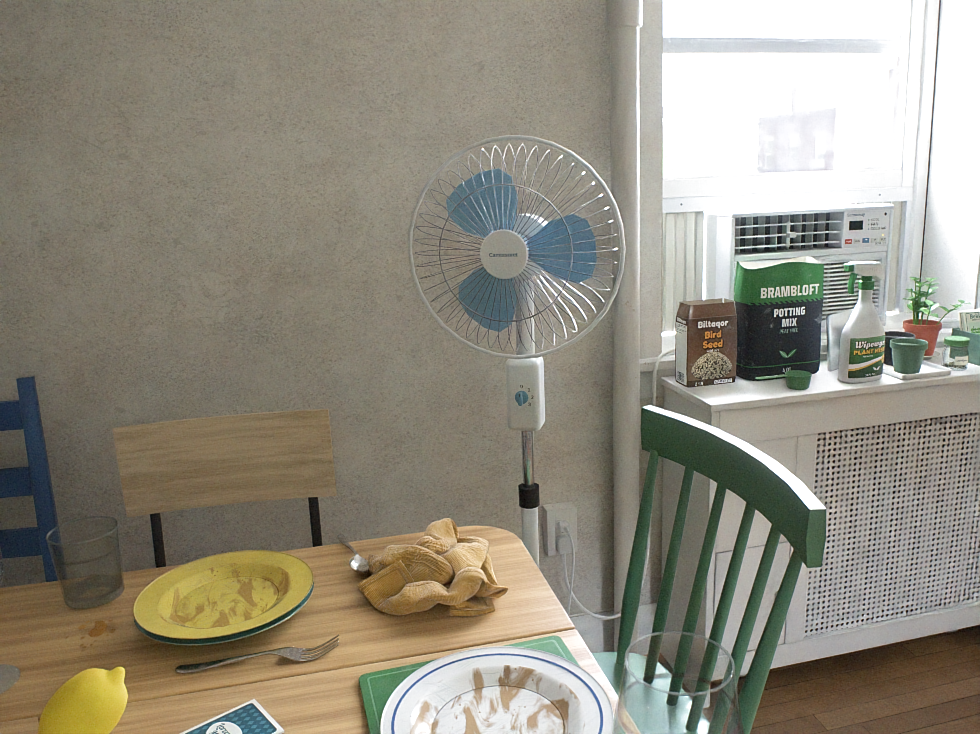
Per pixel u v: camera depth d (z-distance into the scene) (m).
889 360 1.876
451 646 0.840
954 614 1.961
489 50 1.641
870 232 2.025
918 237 2.212
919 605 1.943
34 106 1.475
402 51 1.603
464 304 1.369
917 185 2.174
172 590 0.936
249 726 0.722
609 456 1.916
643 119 1.734
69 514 1.657
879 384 1.742
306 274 1.659
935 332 1.908
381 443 1.779
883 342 1.754
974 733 1.707
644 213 1.784
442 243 1.709
